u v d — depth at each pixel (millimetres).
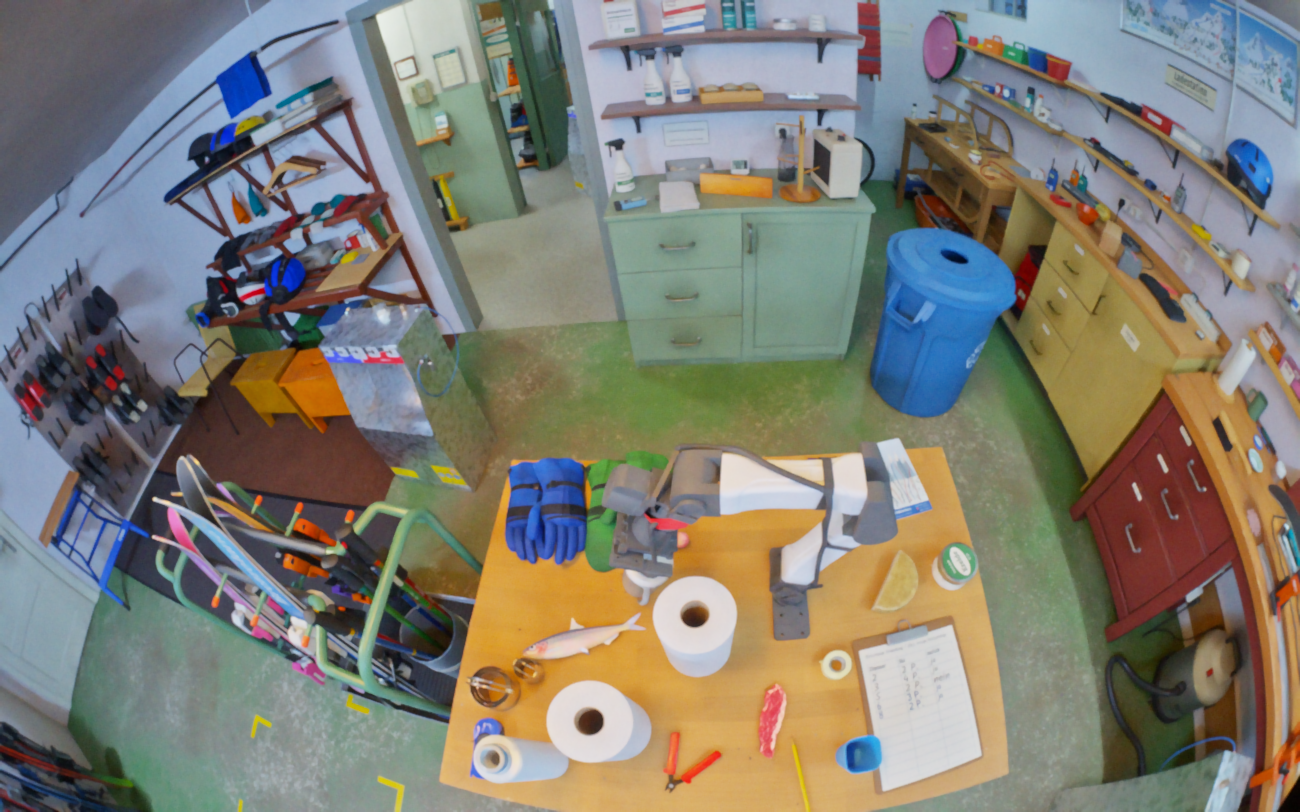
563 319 2852
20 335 1068
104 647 1334
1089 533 1369
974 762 524
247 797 972
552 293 3072
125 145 1687
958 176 2302
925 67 2944
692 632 630
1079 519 1411
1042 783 778
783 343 2243
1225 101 463
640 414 2246
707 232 1842
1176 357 900
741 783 614
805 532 945
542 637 860
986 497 1635
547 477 1045
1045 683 1042
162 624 1541
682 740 688
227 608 1650
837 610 813
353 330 1630
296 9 1382
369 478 2172
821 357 2316
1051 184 1678
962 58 2514
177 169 1936
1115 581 1080
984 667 650
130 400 2062
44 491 1301
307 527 1002
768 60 1639
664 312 2161
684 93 1689
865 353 2318
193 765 1000
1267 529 392
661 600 672
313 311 2491
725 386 2296
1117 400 1268
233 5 1044
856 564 872
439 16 2695
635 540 685
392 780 1155
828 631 788
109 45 502
